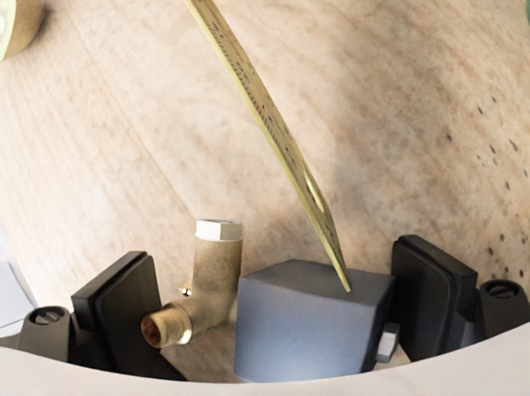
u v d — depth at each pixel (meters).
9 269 1.431
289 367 0.076
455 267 0.061
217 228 0.090
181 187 0.119
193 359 0.123
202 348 0.122
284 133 0.079
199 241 0.091
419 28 0.093
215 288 0.090
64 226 0.137
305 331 0.074
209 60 0.114
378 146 0.101
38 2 0.118
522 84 0.082
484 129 0.090
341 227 0.106
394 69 0.097
